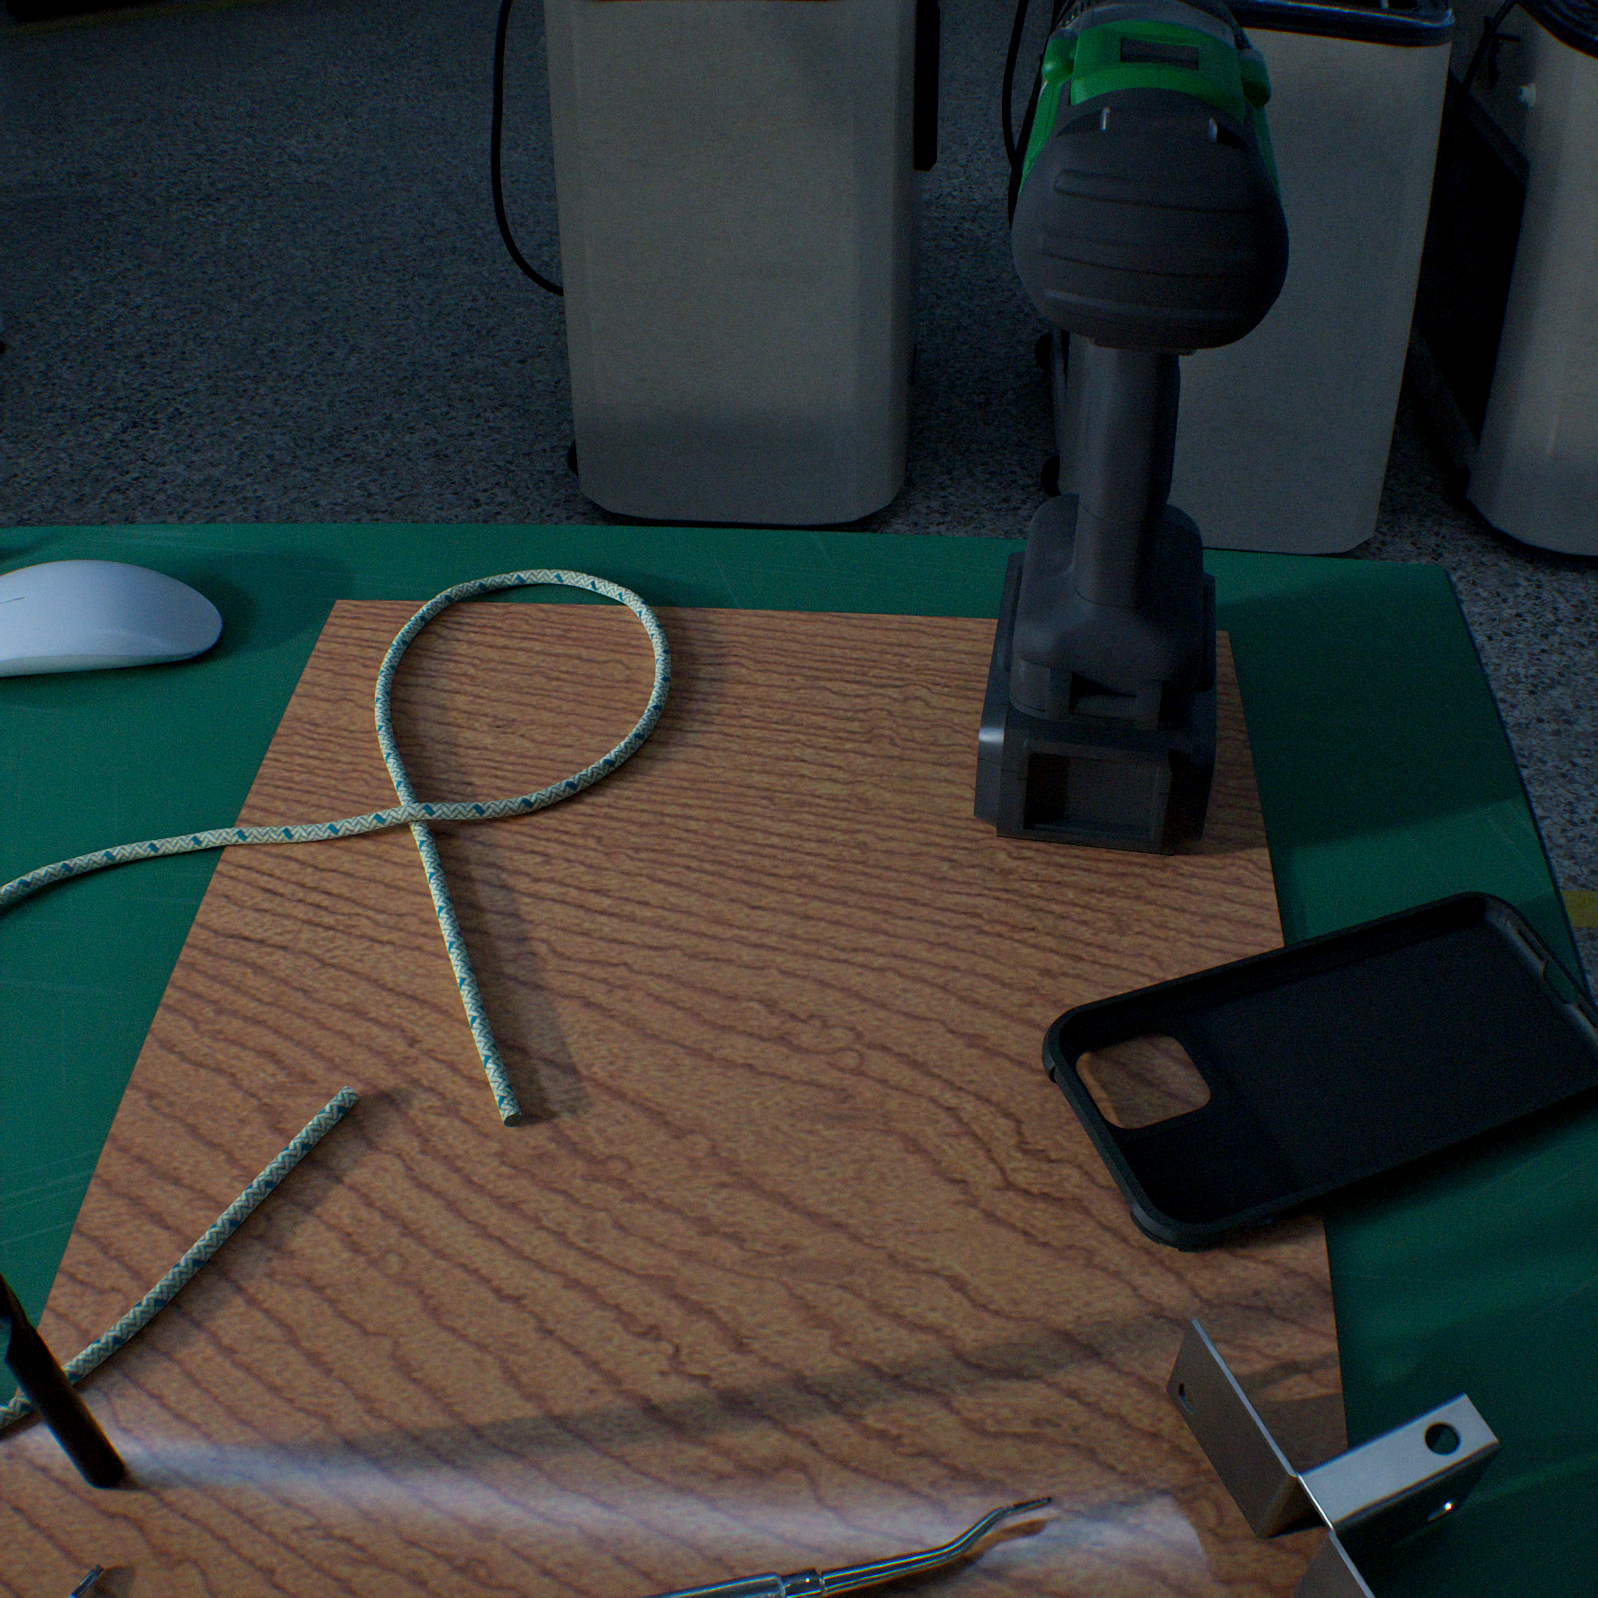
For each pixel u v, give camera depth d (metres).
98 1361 0.368
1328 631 0.581
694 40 1.662
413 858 0.499
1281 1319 0.380
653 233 1.813
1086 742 0.467
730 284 1.845
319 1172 0.415
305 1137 0.417
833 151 1.739
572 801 0.517
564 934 0.476
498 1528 0.344
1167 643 0.454
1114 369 0.419
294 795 0.520
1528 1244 0.393
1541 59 1.723
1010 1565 0.336
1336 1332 0.378
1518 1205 0.402
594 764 0.522
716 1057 0.443
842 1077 0.438
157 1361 0.372
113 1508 0.342
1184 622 0.459
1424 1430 0.323
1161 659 0.455
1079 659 0.459
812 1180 0.414
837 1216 0.406
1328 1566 0.309
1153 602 0.457
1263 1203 0.402
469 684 0.559
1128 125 0.328
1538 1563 0.328
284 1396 0.367
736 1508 0.348
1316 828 0.507
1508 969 0.459
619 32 1.664
